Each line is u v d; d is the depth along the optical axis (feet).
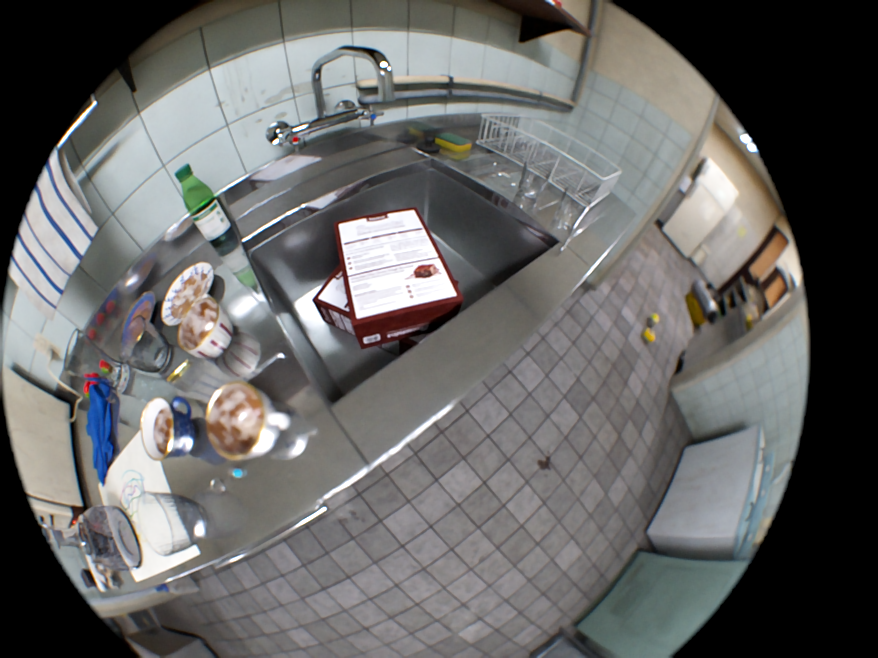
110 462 0.698
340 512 3.065
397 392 0.964
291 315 1.939
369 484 3.248
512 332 1.070
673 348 4.138
